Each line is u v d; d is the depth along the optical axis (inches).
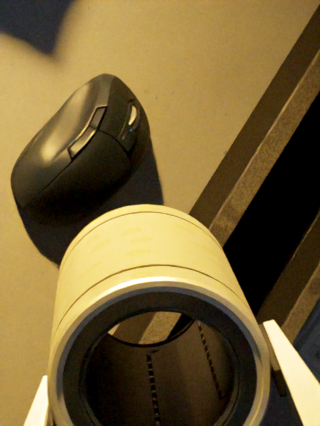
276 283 35.34
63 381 9.89
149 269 9.93
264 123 31.03
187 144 30.35
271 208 39.80
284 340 10.46
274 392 37.16
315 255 34.79
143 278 9.67
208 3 29.14
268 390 10.03
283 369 9.77
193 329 12.77
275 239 36.34
